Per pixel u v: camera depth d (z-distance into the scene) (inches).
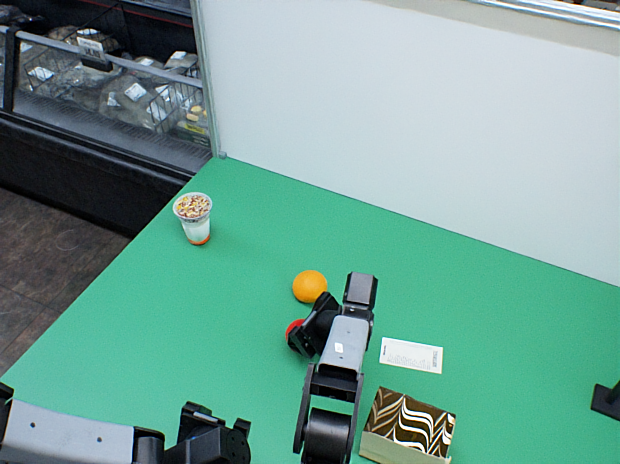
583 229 52.25
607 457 43.58
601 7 79.49
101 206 100.79
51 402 47.20
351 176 61.28
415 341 50.75
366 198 62.37
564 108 45.78
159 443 32.55
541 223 53.94
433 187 57.11
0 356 90.20
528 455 43.76
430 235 59.39
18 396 47.60
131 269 56.77
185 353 50.20
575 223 52.23
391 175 58.62
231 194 63.98
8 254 104.73
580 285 54.74
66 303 97.05
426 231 59.78
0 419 28.05
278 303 53.74
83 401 47.23
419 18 46.49
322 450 30.58
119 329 51.98
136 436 32.73
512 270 56.09
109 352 50.36
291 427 45.50
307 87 56.28
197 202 56.27
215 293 54.62
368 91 53.30
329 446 30.46
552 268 56.20
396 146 55.93
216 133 66.29
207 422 37.22
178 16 102.01
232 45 57.20
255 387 47.90
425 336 51.08
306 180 64.89
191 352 50.26
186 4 101.45
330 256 57.61
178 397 47.37
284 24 52.79
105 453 30.21
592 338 50.73
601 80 43.08
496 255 57.43
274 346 50.57
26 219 110.81
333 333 36.78
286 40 53.84
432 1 45.10
